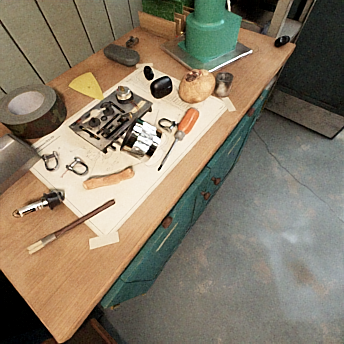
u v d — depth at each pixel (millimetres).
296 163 1372
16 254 329
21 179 400
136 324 948
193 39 539
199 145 431
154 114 480
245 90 516
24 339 518
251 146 1453
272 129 1529
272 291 1001
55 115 447
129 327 943
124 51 574
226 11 556
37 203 339
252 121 856
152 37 661
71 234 343
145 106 460
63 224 352
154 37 660
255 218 1188
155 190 380
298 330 922
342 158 1382
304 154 1407
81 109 496
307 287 1006
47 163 408
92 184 358
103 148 403
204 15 498
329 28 1048
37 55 527
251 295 995
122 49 580
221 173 941
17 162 420
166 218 450
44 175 403
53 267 317
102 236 339
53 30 527
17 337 508
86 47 622
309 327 927
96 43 642
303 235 1132
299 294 992
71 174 402
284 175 1327
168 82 477
